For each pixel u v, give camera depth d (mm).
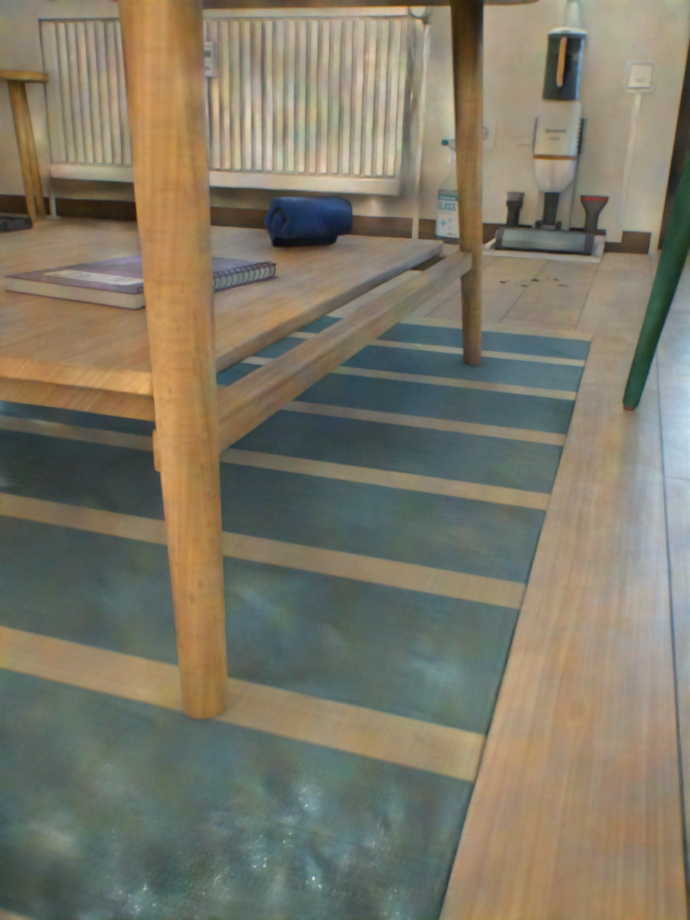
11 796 394
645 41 2239
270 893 348
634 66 2258
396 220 2578
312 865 362
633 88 2274
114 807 389
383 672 493
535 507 719
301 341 1263
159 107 370
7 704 456
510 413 962
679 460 850
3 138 2910
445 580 597
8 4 2748
